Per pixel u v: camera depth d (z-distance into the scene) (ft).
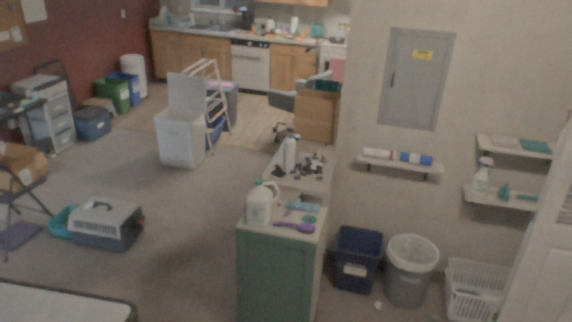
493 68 8.056
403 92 8.637
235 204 13.035
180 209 12.670
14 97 13.546
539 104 8.144
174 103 15.046
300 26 21.548
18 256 10.580
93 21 18.060
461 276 10.283
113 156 15.388
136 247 11.078
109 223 10.487
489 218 9.462
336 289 10.084
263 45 20.454
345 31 20.982
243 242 7.761
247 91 22.114
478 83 8.242
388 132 9.133
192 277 10.215
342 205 10.243
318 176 8.643
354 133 9.333
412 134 9.023
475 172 9.062
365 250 10.397
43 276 10.021
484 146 8.112
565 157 6.694
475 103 8.424
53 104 16.116
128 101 19.054
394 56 8.368
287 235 7.527
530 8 7.472
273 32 20.619
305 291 7.933
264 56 20.702
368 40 8.380
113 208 10.948
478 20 7.754
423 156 8.925
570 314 7.911
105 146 16.054
